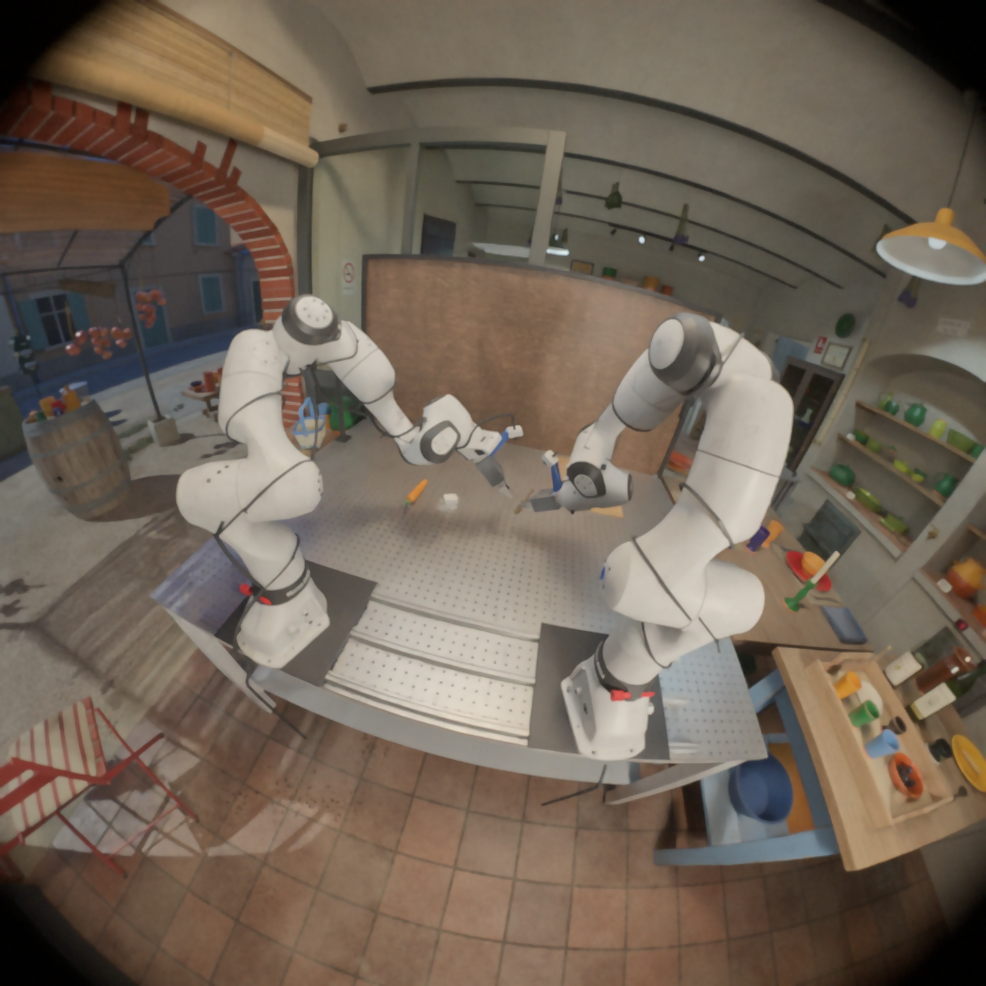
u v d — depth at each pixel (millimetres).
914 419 1293
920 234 387
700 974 413
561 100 1166
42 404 1234
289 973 373
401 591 780
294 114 734
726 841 642
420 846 803
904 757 350
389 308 1301
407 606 723
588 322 1204
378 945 508
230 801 757
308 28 533
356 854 739
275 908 522
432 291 1235
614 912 634
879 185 698
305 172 1014
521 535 1024
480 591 818
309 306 468
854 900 453
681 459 1982
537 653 687
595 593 856
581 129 1390
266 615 529
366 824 833
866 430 1852
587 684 535
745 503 308
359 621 688
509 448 1541
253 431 427
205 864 554
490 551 945
